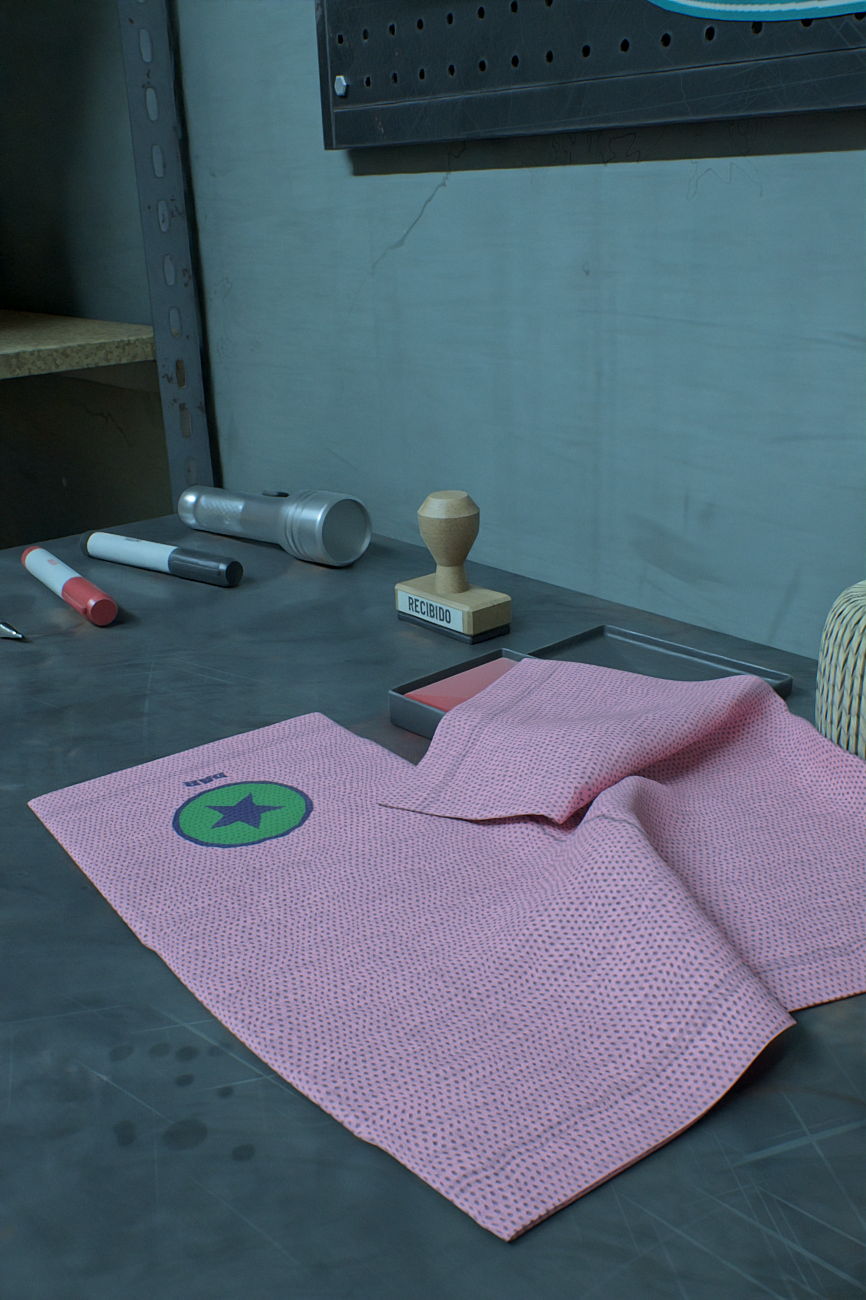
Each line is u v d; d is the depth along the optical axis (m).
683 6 0.569
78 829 0.468
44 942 0.403
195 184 0.952
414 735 0.542
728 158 0.592
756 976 0.366
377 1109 0.320
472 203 0.730
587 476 0.713
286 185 0.864
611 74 0.609
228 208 0.926
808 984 0.362
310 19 0.801
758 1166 0.300
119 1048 0.351
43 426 1.283
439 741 0.507
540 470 0.741
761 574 0.637
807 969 0.368
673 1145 0.308
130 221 1.042
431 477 0.821
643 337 0.658
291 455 0.943
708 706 0.497
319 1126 0.319
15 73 1.136
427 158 0.750
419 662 0.624
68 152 1.095
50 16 1.060
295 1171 0.305
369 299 0.825
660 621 0.667
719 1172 0.299
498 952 0.376
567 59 0.628
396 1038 0.346
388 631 0.669
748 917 0.395
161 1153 0.312
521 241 0.708
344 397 0.873
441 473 0.812
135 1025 0.361
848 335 0.567
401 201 0.777
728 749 0.507
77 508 1.268
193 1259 0.281
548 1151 0.304
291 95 0.835
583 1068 0.331
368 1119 0.317
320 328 0.875
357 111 0.760
